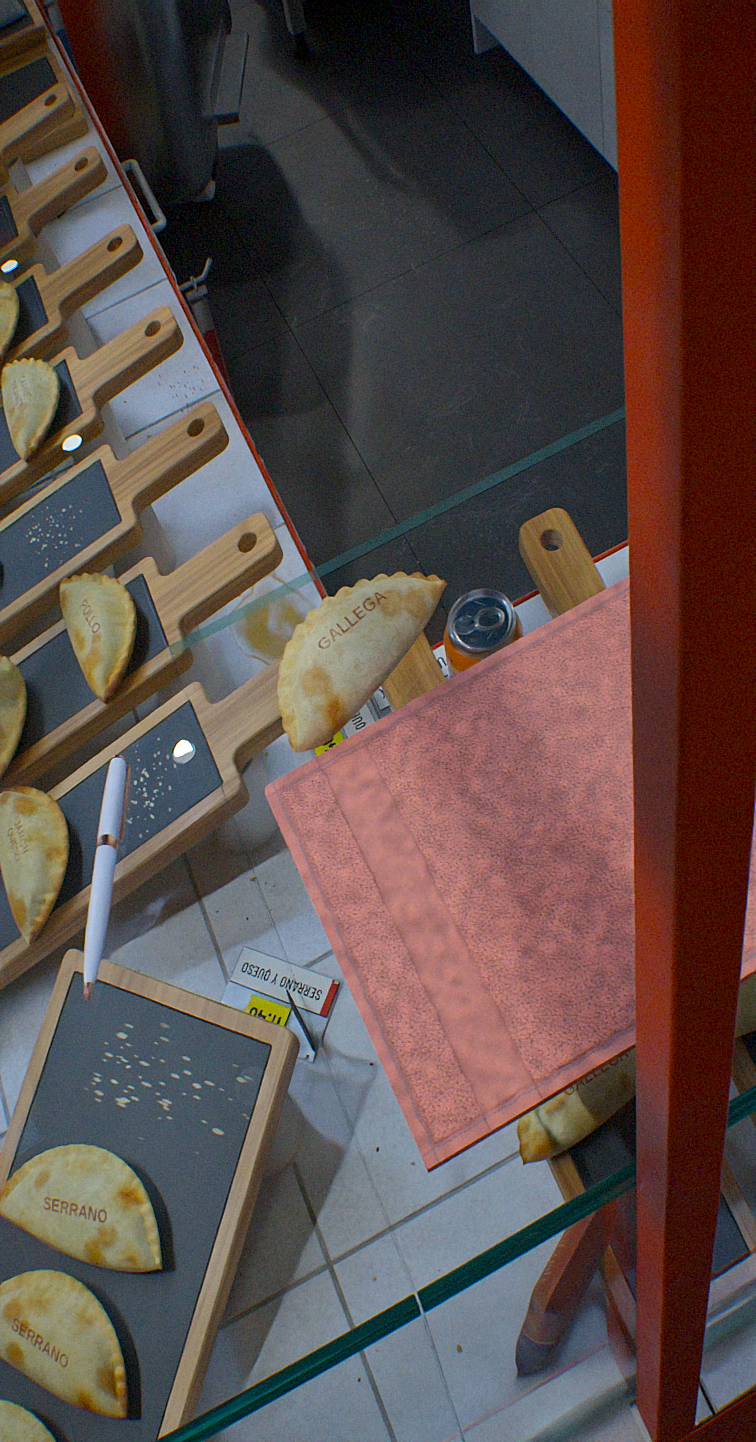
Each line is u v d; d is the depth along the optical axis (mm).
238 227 3221
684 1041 516
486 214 3083
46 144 1827
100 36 2687
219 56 3082
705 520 343
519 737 811
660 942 483
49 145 1829
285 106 3462
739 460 335
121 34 2684
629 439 354
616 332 2805
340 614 843
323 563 2611
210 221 3254
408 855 783
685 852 433
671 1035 511
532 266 2960
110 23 2669
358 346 2920
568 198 3064
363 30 3594
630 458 358
